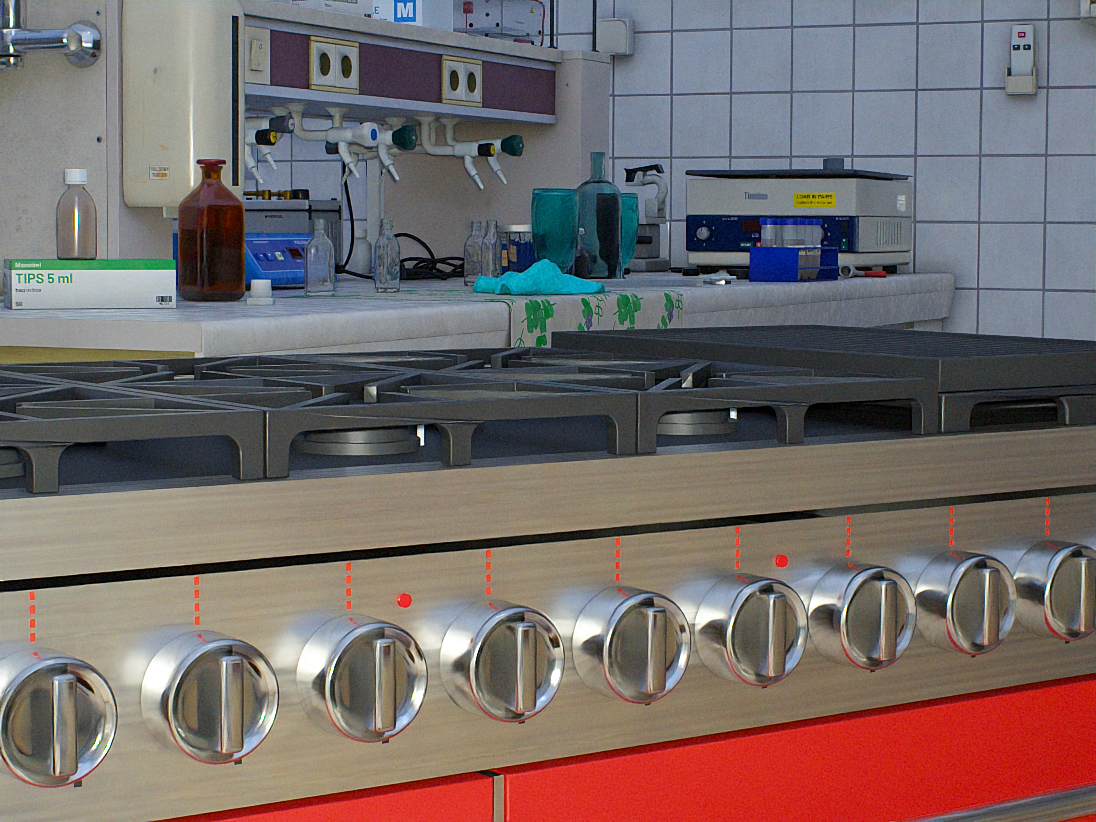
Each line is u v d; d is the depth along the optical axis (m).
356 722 1.419
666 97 5.548
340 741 1.450
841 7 5.352
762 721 1.650
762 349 1.926
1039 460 1.792
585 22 5.622
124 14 3.233
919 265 5.318
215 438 1.686
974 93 5.236
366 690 1.417
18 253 3.326
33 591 1.324
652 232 5.249
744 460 1.620
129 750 1.366
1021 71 5.165
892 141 5.324
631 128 5.591
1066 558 1.773
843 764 1.699
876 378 1.741
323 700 1.403
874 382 1.707
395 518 1.458
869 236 4.949
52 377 1.709
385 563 1.460
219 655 1.354
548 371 1.854
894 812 1.732
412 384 1.752
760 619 1.596
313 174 5.969
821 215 4.886
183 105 3.206
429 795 1.491
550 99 4.666
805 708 1.673
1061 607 1.778
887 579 1.656
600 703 1.566
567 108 4.677
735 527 1.623
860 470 1.684
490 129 4.752
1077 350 1.983
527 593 1.525
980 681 1.776
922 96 5.287
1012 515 1.783
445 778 1.515
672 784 1.607
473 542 2.244
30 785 1.332
